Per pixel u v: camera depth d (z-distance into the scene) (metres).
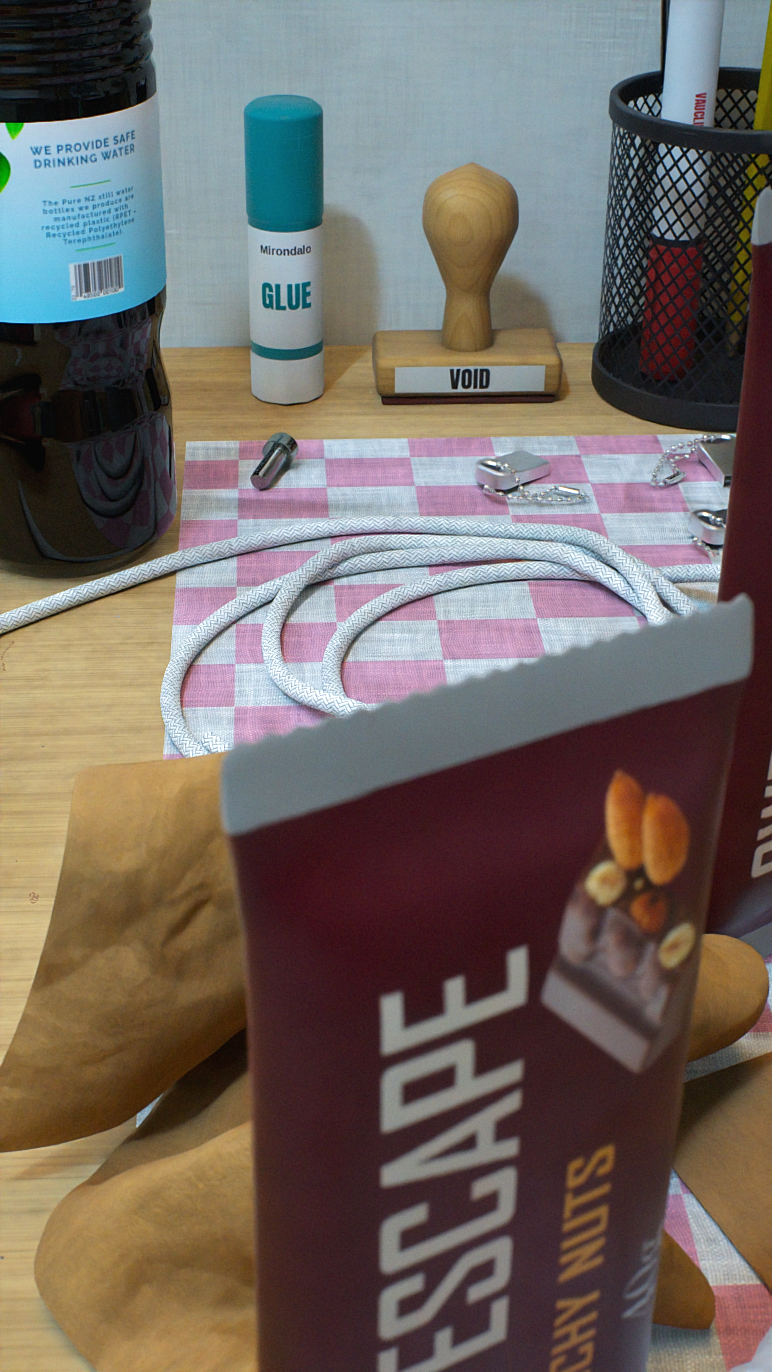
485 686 0.180
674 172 0.632
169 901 0.326
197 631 0.513
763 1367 0.273
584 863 0.190
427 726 0.178
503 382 0.654
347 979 0.180
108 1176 0.344
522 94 0.668
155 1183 0.312
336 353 0.699
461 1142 0.197
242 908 0.177
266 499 0.593
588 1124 0.206
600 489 0.601
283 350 0.647
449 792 0.183
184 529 0.575
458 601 0.539
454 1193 0.200
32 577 0.551
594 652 0.186
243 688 0.498
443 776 0.182
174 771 0.330
